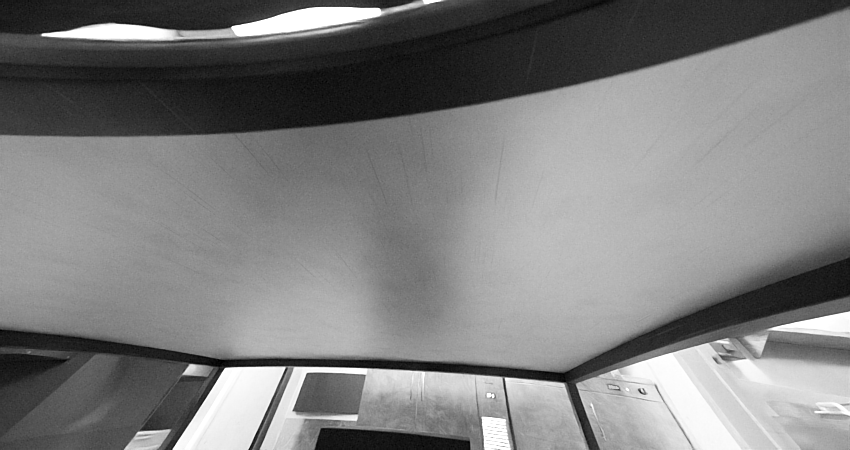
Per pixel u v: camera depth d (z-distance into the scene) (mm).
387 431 627
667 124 216
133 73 199
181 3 370
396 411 1854
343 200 309
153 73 197
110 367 1409
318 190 298
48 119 221
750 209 285
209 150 266
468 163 251
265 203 325
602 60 154
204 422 2075
